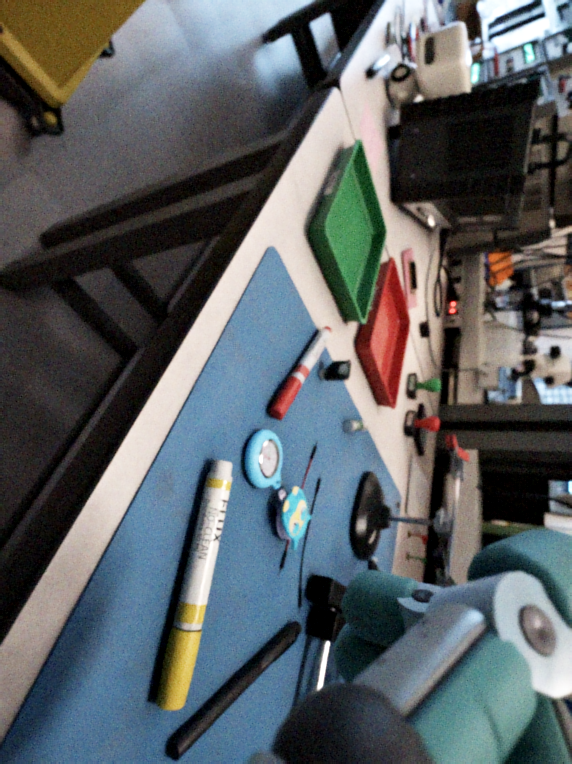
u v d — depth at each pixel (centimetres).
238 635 27.7
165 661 21.2
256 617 29.6
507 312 160.5
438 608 7.9
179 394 24.0
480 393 110.8
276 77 200.9
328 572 40.7
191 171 72.8
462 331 116.1
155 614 21.6
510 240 114.6
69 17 75.1
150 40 129.7
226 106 163.7
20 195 93.2
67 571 17.7
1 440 87.7
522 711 6.4
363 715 5.6
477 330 114.1
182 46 142.6
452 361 129.6
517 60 111.9
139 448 21.3
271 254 33.5
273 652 29.6
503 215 78.2
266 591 30.8
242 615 28.1
